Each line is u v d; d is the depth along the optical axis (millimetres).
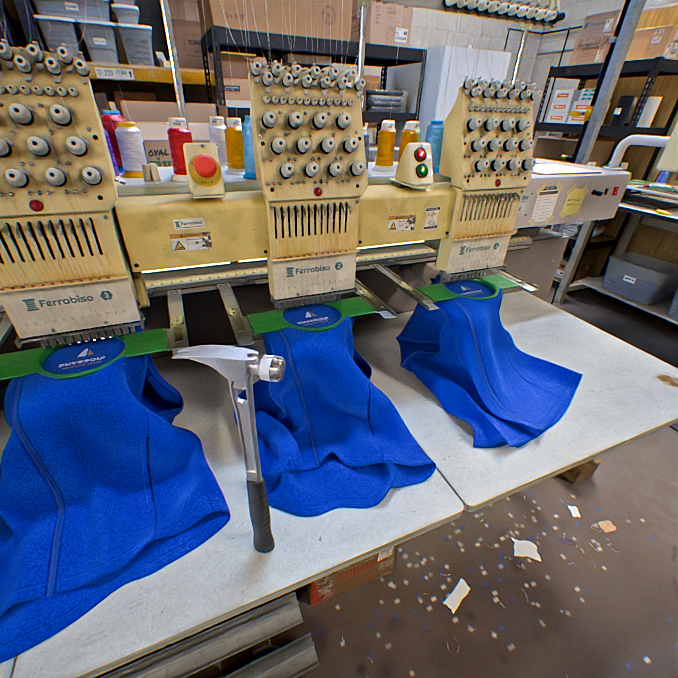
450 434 949
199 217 734
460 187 933
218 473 828
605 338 1385
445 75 2664
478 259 1064
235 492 789
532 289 1106
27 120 572
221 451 881
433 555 1420
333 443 900
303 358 820
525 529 1520
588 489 1693
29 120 575
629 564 1414
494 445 916
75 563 644
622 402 1077
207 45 2380
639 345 2780
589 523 1551
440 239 1038
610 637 1213
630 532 1523
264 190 740
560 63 5680
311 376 870
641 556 1441
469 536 1488
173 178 806
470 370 994
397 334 1365
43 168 603
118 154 861
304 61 2448
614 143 3281
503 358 1106
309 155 760
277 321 885
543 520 1556
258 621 1057
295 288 878
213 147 705
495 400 1020
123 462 768
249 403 493
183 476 804
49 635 566
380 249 1287
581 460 896
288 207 773
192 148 692
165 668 985
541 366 1170
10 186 588
